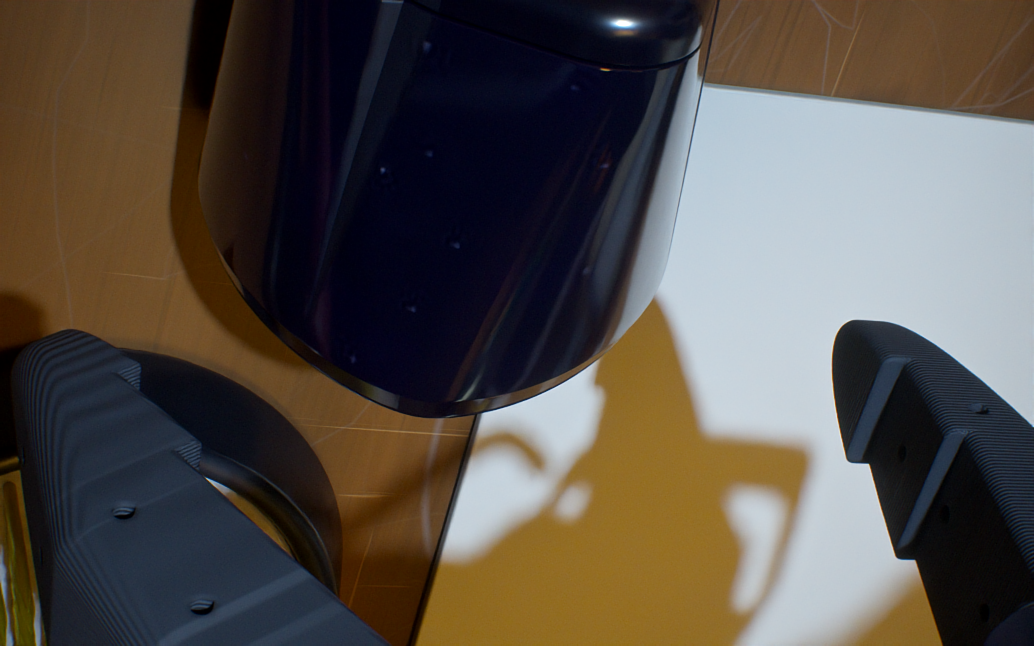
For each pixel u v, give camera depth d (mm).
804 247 241
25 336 217
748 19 223
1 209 208
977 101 239
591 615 264
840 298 247
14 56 199
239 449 221
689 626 271
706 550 264
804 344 249
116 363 148
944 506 162
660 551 261
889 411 169
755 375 250
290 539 227
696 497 258
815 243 241
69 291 216
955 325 255
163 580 130
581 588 261
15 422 151
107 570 130
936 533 163
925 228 245
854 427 171
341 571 243
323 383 233
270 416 229
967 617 156
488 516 249
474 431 242
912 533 165
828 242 242
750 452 257
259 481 221
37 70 201
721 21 222
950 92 237
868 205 240
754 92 227
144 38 202
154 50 203
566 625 264
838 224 241
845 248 243
